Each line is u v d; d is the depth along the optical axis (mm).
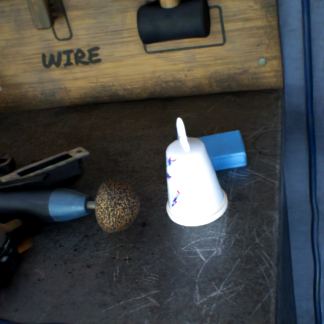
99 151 785
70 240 626
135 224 626
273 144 705
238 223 590
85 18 826
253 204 611
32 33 861
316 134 901
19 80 923
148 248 586
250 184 644
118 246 599
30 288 572
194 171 570
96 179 723
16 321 536
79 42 854
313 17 782
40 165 723
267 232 568
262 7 759
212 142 700
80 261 592
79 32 843
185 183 577
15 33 868
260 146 708
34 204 633
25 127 903
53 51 874
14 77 921
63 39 856
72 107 931
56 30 849
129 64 860
